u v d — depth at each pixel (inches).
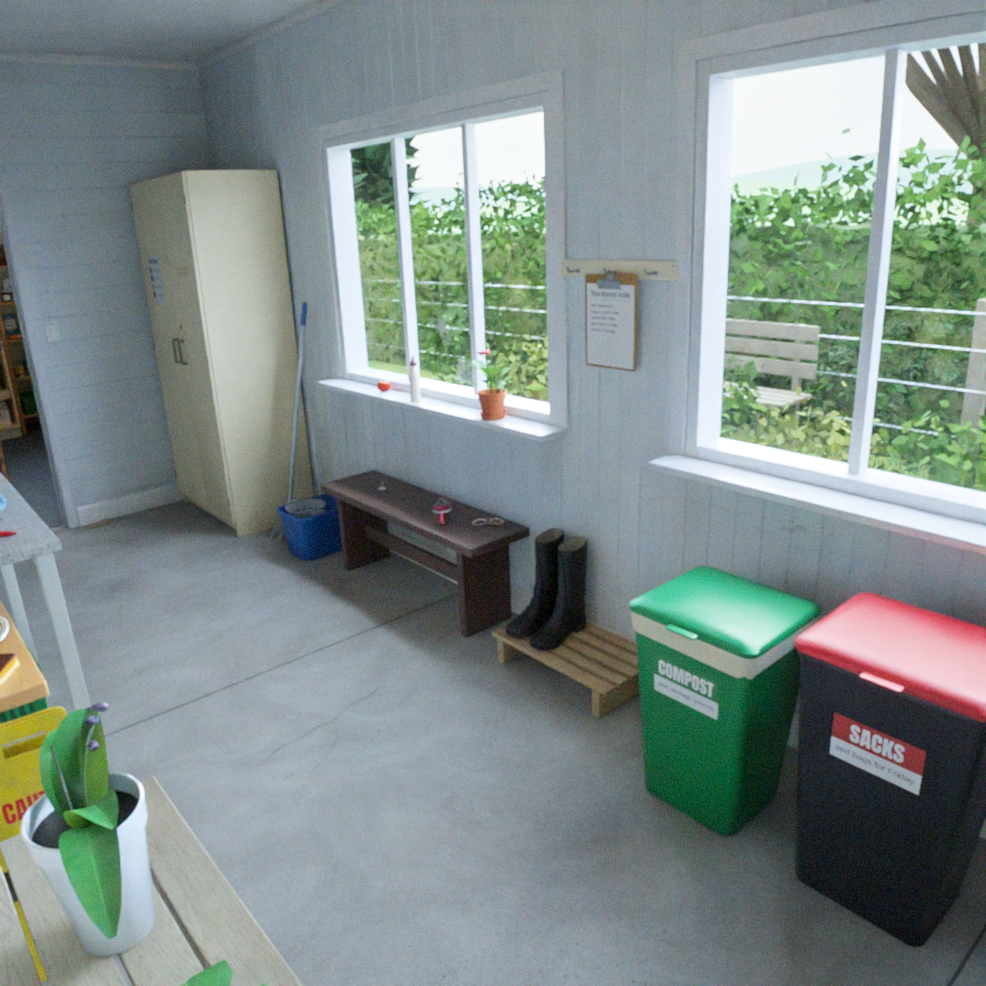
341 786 97.11
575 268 108.87
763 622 79.99
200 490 189.01
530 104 108.24
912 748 65.08
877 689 66.12
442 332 140.69
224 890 42.50
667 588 88.41
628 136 97.54
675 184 94.18
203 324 162.75
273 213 167.05
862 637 70.12
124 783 40.15
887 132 76.01
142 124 178.93
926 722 63.43
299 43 148.80
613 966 71.35
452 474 144.51
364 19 131.86
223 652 129.65
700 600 85.24
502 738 105.09
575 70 101.14
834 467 90.26
